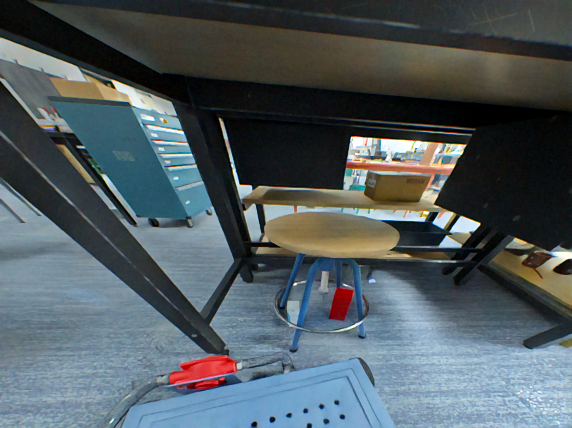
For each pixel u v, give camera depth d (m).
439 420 0.551
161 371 0.627
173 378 0.444
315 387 0.456
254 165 0.766
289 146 0.720
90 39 0.263
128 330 0.756
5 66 2.940
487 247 0.957
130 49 0.341
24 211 1.864
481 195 0.500
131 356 0.665
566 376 0.691
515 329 0.877
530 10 0.143
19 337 0.703
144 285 0.364
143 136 1.164
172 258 1.252
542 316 0.964
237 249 0.866
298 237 0.388
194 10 0.144
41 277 1.009
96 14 0.252
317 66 0.360
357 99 0.496
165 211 1.549
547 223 0.363
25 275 1.016
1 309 0.810
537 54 0.171
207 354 0.687
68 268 1.092
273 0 0.135
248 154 0.736
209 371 0.457
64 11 0.250
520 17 0.145
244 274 1.000
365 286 1.102
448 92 0.450
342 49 0.297
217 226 1.805
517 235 0.414
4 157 0.196
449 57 0.300
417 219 2.414
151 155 1.242
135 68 0.332
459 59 0.304
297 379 0.465
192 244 1.446
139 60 0.384
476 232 1.020
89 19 0.263
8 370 0.603
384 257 1.170
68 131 1.210
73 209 0.242
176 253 1.312
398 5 0.139
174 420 0.387
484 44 0.162
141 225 1.720
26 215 1.774
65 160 0.229
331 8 0.139
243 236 0.957
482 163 0.499
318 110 0.510
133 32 0.287
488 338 0.822
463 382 0.651
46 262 1.131
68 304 0.856
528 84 0.379
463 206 0.557
